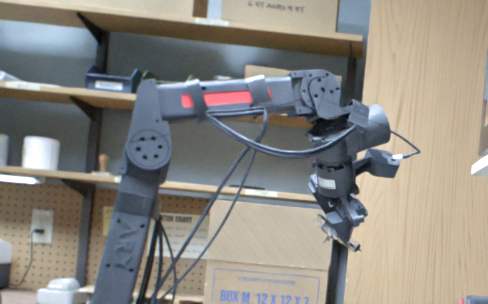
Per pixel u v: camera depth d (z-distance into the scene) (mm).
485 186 1916
